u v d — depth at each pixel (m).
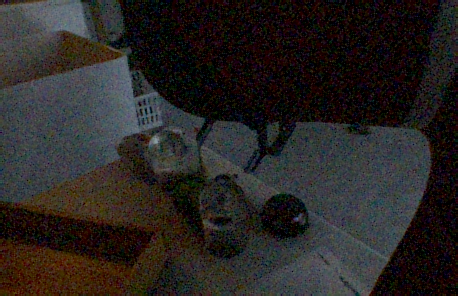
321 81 0.156
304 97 0.167
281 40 0.149
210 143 2.163
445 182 0.160
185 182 0.494
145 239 0.433
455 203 0.144
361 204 1.563
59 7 1.311
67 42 1.220
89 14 3.817
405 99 0.152
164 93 0.203
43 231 0.497
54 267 0.437
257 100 0.177
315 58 0.149
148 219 0.517
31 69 1.193
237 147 2.093
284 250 0.444
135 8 0.177
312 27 0.142
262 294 0.389
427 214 0.169
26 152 0.764
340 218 1.496
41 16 1.283
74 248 0.463
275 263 0.427
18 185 0.782
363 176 1.742
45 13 1.288
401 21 0.130
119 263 0.434
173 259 0.446
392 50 0.137
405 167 1.779
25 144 0.755
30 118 0.740
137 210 0.537
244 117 0.199
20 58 1.161
